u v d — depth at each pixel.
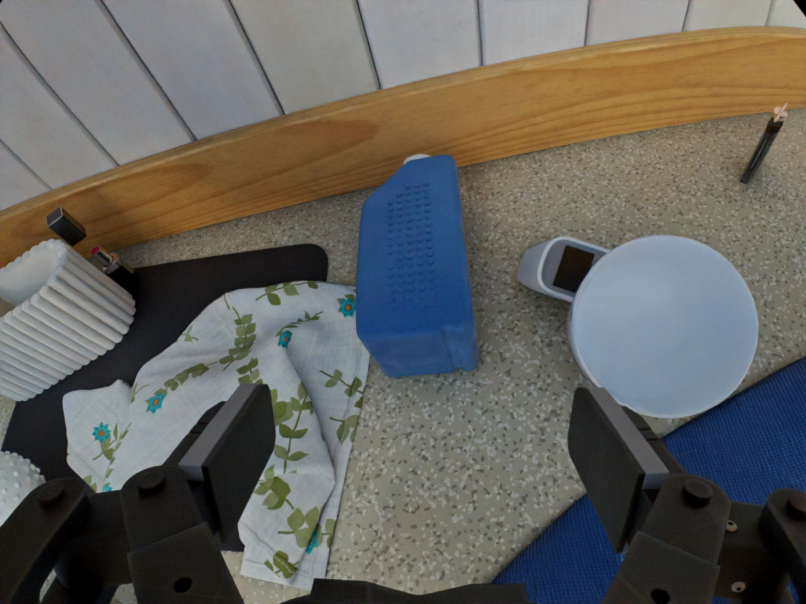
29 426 0.339
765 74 0.311
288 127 0.332
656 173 0.337
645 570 0.052
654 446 0.092
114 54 0.279
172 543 0.058
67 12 0.246
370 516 0.254
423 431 0.274
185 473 0.084
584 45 0.315
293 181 0.379
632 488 0.080
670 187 0.328
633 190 0.334
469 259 0.333
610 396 0.105
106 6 0.252
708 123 0.354
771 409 0.224
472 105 0.330
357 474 0.269
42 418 0.340
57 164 0.350
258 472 0.110
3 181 0.354
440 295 0.244
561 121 0.349
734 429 0.229
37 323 0.304
